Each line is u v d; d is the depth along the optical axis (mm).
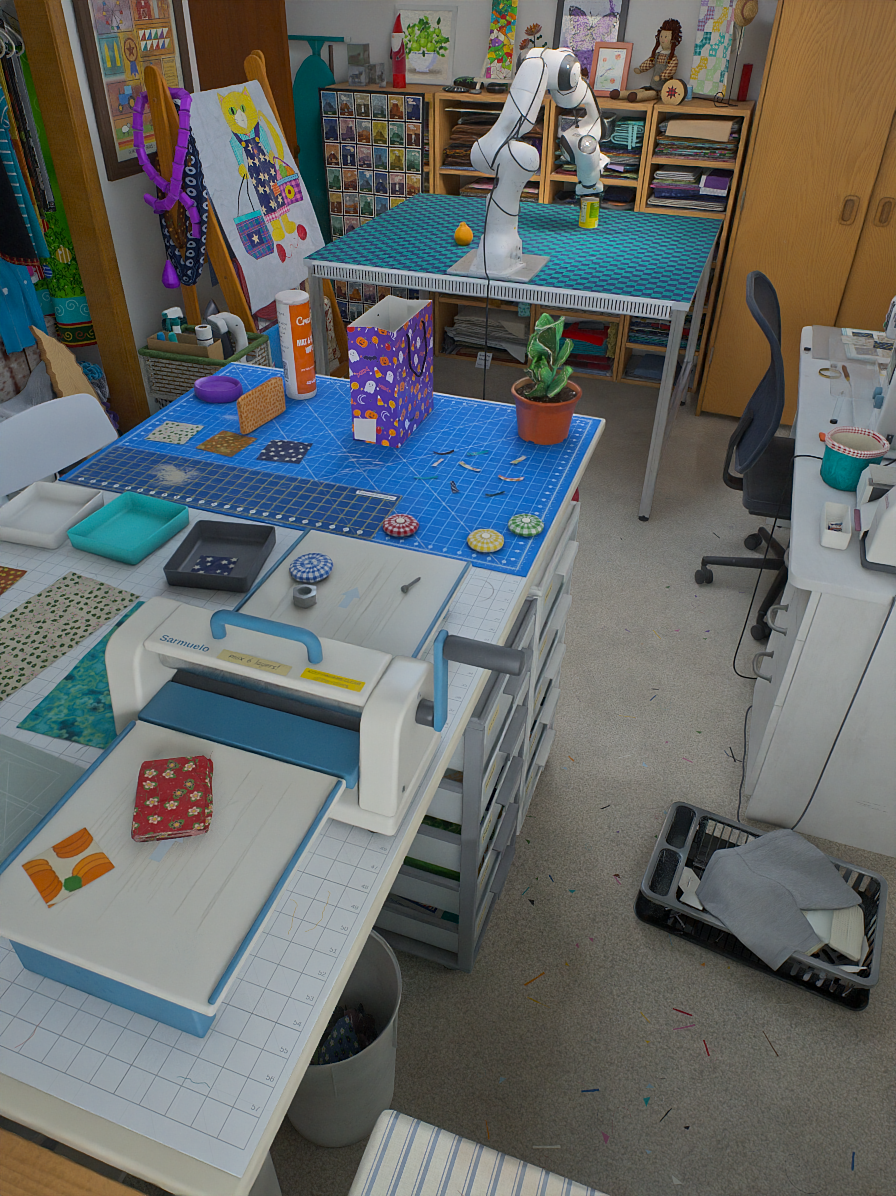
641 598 2827
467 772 1357
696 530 3168
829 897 1856
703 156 3604
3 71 2809
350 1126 1462
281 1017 782
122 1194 682
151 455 1653
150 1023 776
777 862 1918
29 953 783
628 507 3297
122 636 957
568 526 1720
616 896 1925
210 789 862
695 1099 1583
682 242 3287
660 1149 1516
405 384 1653
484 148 2775
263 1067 746
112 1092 729
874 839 2004
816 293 3485
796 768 1961
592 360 4258
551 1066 1628
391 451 1675
